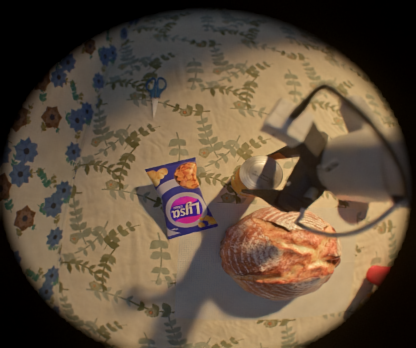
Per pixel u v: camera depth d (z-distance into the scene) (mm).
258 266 289
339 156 140
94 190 402
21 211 268
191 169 363
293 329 356
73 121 367
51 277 345
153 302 366
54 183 345
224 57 459
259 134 424
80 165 411
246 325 359
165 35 473
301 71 455
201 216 379
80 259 378
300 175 192
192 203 365
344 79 455
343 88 449
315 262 277
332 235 141
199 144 419
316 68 458
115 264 378
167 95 439
